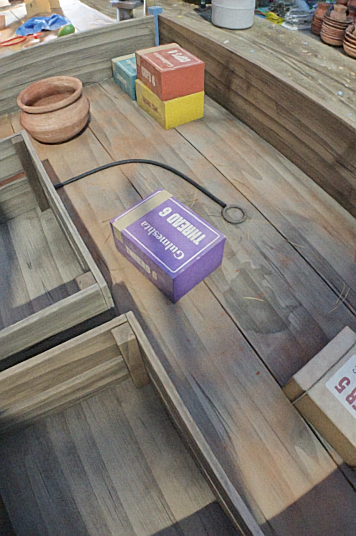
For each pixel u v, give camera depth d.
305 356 0.552
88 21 1.516
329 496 0.419
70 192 0.795
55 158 0.874
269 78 0.764
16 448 0.466
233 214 0.740
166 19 1.016
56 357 0.368
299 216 0.733
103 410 0.503
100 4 4.238
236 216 0.736
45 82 0.877
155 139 0.905
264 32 3.361
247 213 0.741
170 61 0.833
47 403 0.451
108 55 1.065
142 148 0.883
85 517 0.410
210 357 0.559
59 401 0.465
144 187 0.796
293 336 0.574
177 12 3.819
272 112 0.814
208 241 0.590
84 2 4.387
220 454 0.469
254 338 0.576
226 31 3.353
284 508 0.416
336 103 2.436
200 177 0.811
